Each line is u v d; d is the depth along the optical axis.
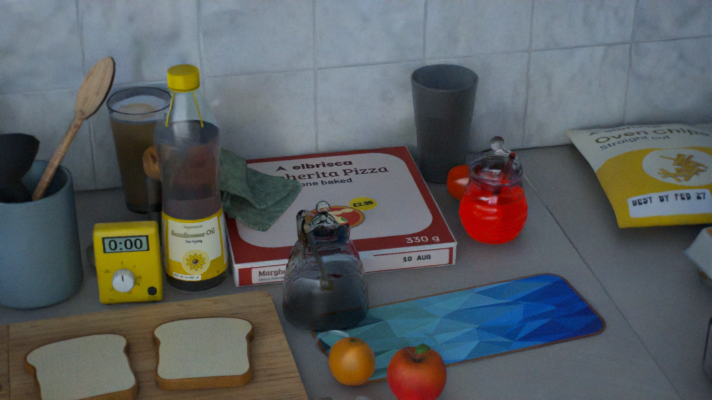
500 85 1.809
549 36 1.789
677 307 1.507
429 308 1.501
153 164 1.587
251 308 1.476
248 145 1.771
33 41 1.641
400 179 1.716
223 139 1.759
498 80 1.805
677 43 1.837
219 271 1.532
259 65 1.719
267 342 1.417
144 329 1.439
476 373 1.394
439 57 1.771
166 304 1.483
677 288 1.542
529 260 1.598
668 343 1.443
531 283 1.548
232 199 1.629
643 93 1.864
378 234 1.590
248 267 1.532
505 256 1.606
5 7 1.613
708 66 1.865
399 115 1.798
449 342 1.441
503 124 1.839
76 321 1.452
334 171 1.736
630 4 1.793
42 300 1.493
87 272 1.574
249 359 1.367
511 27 1.771
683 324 1.476
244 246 1.564
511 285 1.544
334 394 1.362
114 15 1.647
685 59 1.852
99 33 1.653
